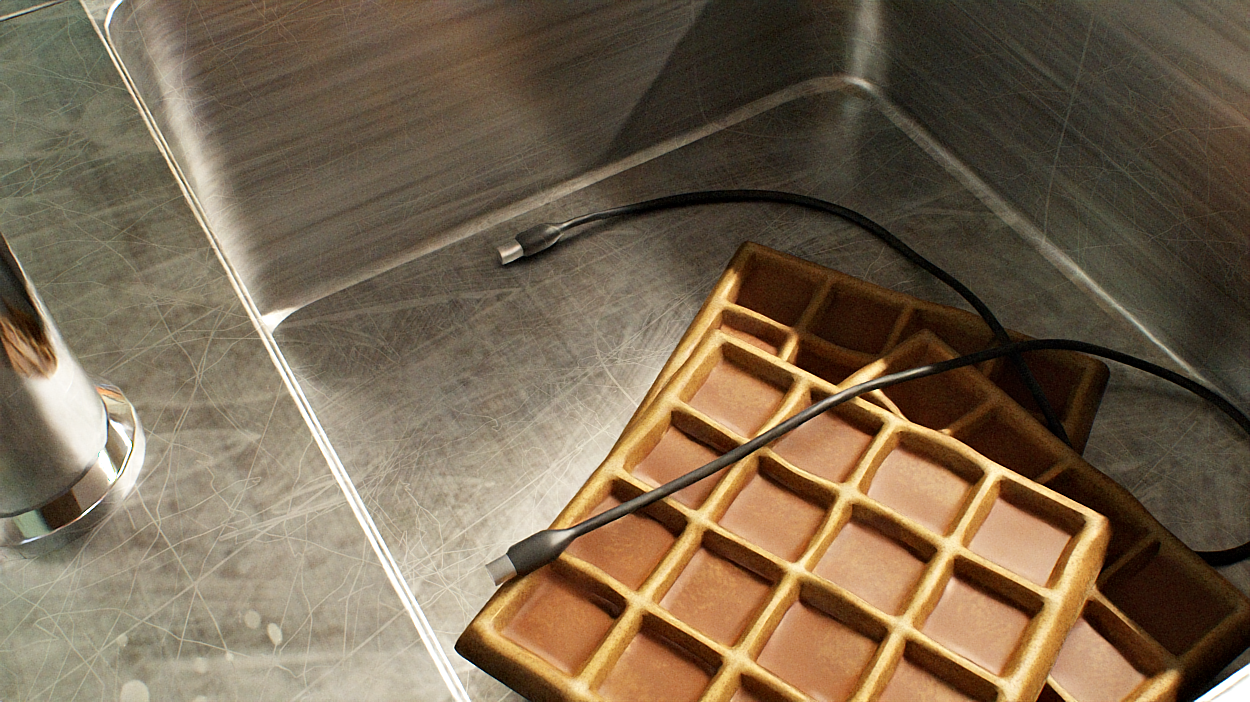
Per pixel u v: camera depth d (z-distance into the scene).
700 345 0.479
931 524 0.433
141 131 0.371
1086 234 0.544
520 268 0.569
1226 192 0.466
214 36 0.450
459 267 0.570
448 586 0.467
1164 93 0.472
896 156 0.611
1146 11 0.463
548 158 0.584
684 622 0.410
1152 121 0.483
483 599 0.464
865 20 0.613
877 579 0.419
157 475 0.293
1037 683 0.394
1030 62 0.529
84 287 0.332
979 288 0.555
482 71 0.527
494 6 0.507
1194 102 0.461
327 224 0.540
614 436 0.509
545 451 0.505
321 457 0.296
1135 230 0.516
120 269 0.336
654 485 0.445
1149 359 0.528
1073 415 0.489
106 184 0.357
